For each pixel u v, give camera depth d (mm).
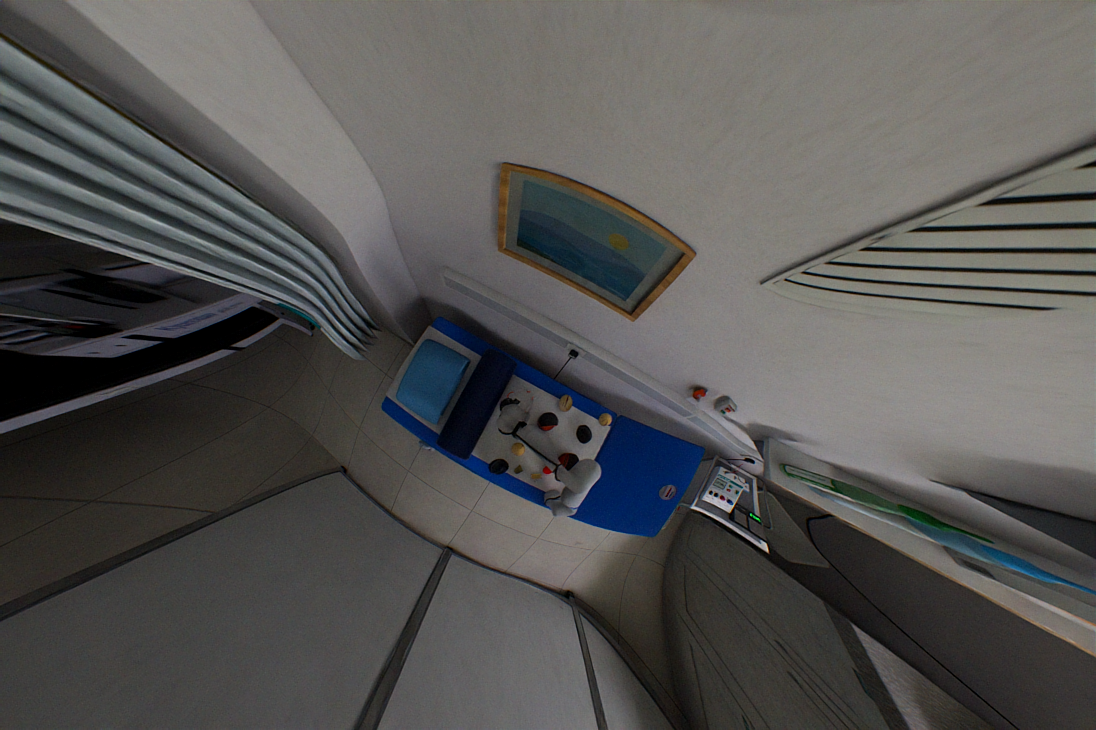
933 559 785
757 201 291
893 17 227
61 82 543
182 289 1515
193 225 669
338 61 454
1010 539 821
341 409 1906
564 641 1236
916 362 419
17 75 581
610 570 1671
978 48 233
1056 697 1206
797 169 268
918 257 306
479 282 1165
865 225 294
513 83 313
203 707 764
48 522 1568
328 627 863
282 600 882
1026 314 341
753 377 622
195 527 1004
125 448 1667
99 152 603
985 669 1251
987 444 536
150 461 1645
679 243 465
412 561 1151
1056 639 1218
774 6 118
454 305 1589
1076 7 227
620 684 1314
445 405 1396
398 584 1010
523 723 964
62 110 603
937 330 374
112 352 1378
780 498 1596
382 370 2082
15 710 766
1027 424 476
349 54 431
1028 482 595
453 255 1057
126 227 636
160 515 1563
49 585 897
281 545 987
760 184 280
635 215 475
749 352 559
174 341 1430
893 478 765
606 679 1272
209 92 476
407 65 379
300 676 803
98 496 1596
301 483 1237
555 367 1659
